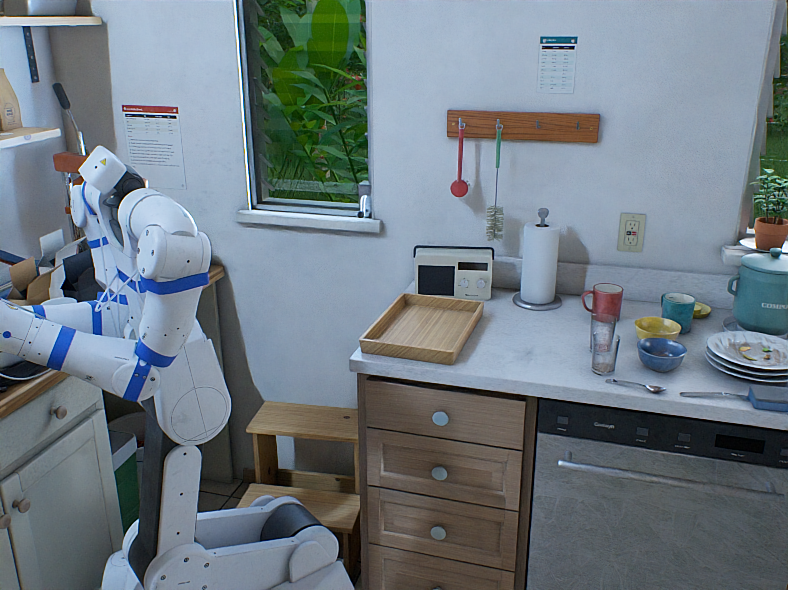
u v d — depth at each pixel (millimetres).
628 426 1734
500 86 2173
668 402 1676
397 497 2005
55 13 2331
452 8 2139
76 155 2454
